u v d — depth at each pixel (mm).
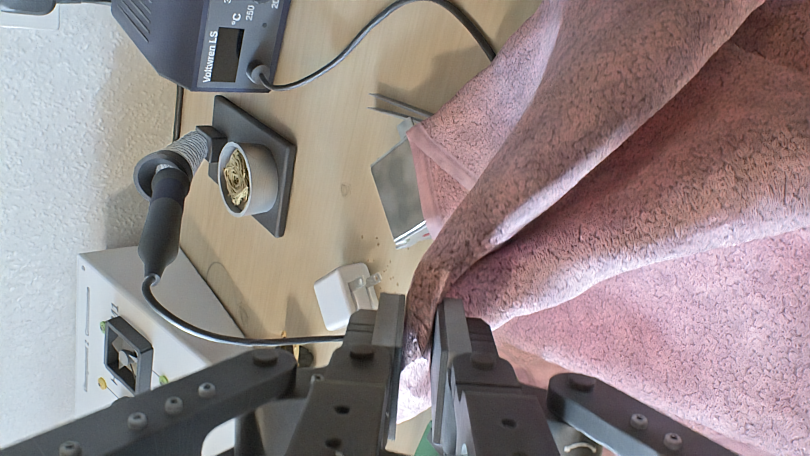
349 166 444
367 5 409
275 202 507
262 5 459
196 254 677
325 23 447
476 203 166
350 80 432
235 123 545
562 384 121
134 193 717
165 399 106
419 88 380
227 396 108
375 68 410
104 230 717
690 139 183
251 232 572
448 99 362
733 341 218
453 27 353
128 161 694
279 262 538
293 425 120
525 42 290
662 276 238
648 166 184
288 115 500
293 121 495
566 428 116
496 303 175
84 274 646
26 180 639
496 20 329
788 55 207
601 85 167
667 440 102
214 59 461
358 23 418
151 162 475
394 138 403
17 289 690
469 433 95
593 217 176
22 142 619
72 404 809
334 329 438
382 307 156
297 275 517
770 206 168
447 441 128
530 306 176
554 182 161
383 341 137
